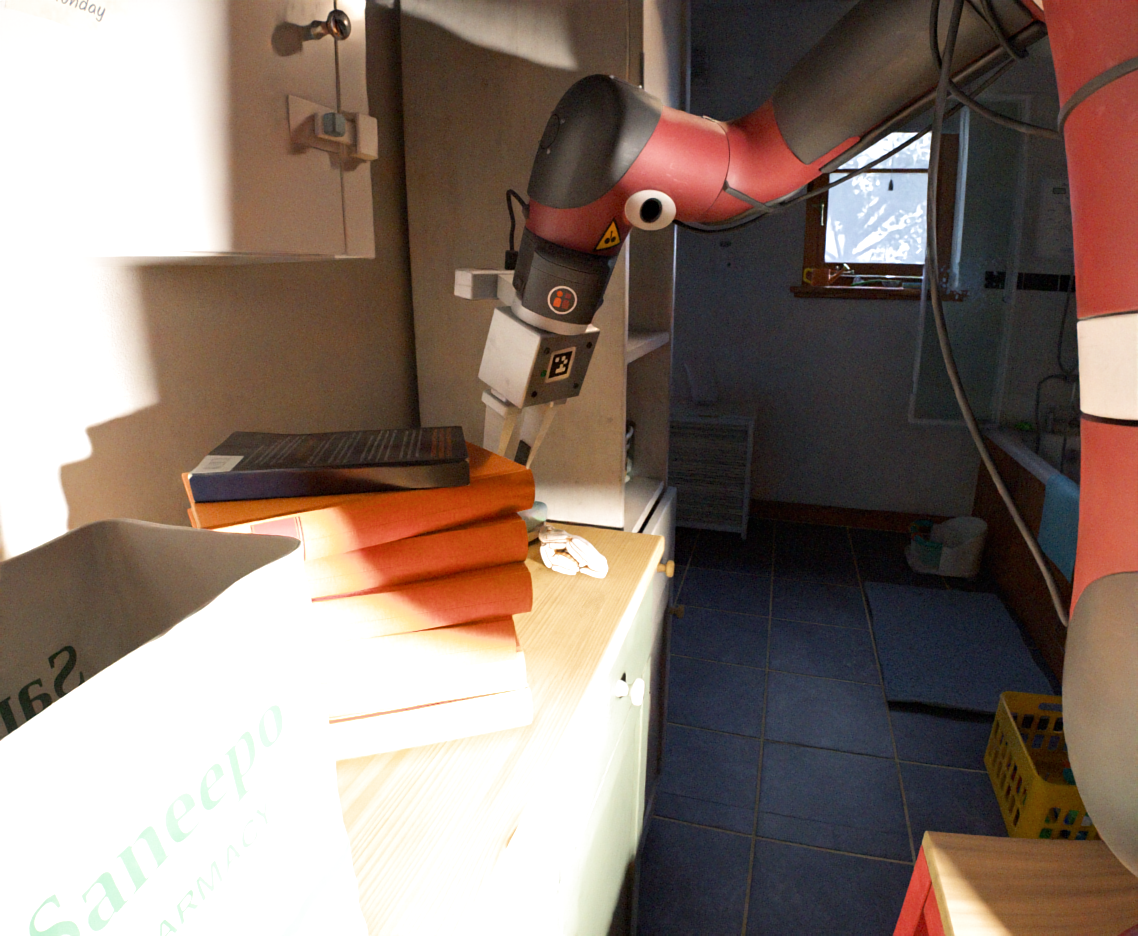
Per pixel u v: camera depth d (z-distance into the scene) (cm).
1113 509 17.6
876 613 225.2
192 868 19.1
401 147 89.4
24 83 27.3
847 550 284.9
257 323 67.1
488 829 38.9
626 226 51.4
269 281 68.2
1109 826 18.6
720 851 132.3
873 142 45.1
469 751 45.8
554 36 76.6
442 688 45.6
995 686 181.1
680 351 319.3
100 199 32.4
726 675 195.7
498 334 57.0
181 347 58.2
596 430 87.4
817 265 306.8
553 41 76.8
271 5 42.0
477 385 91.5
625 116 45.8
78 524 49.5
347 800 41.0
